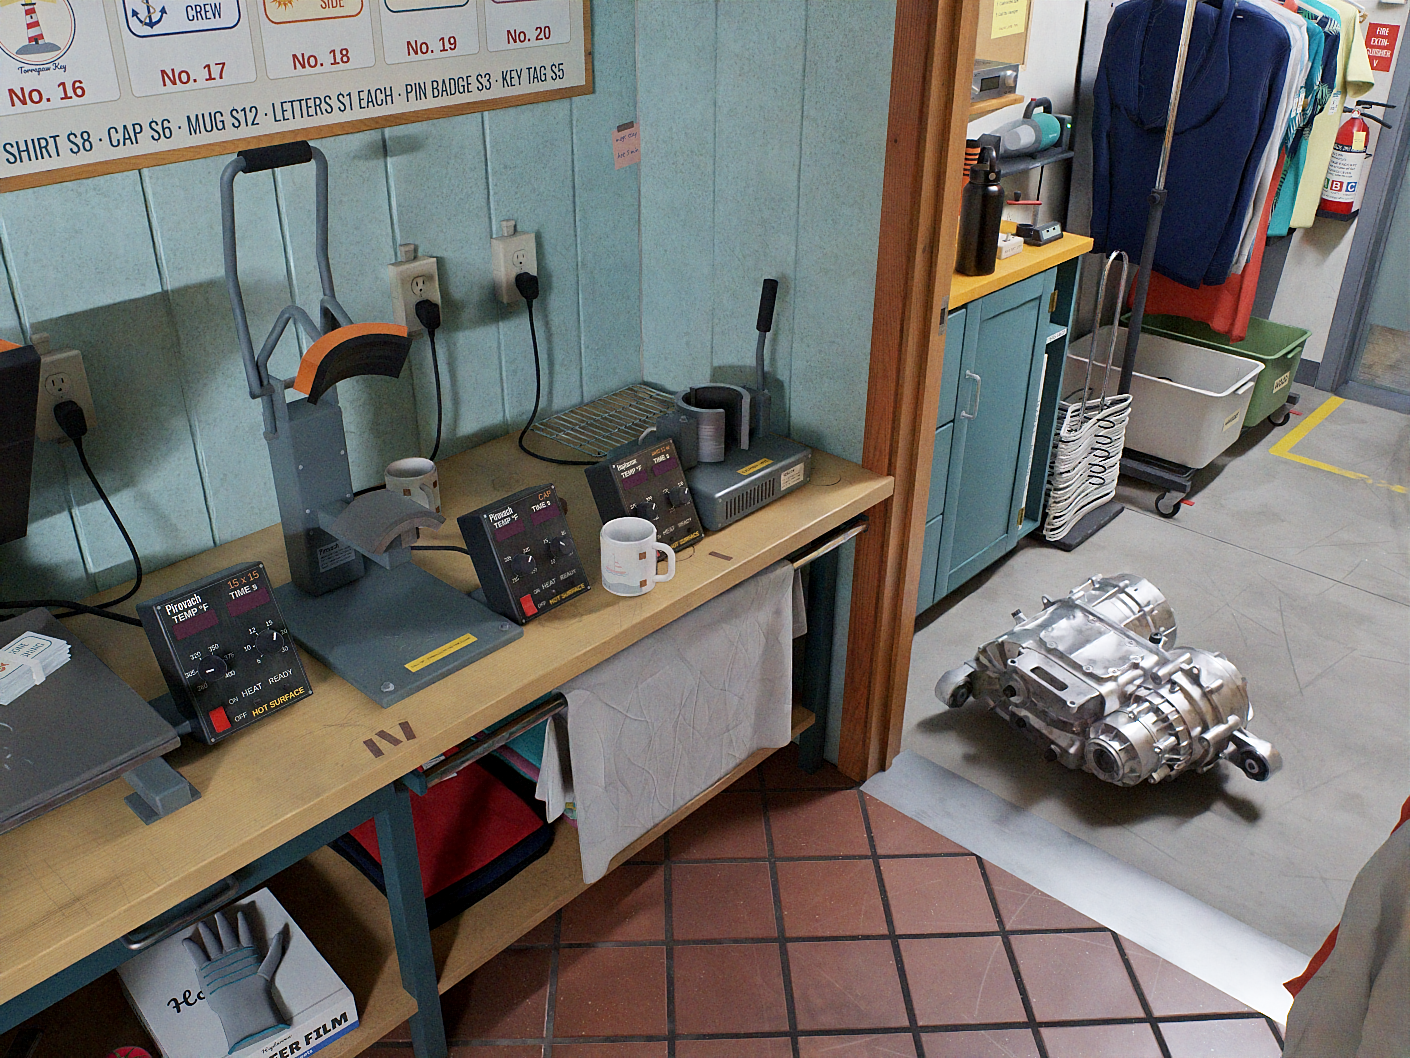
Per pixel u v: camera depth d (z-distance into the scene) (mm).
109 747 1324
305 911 2007
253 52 1722
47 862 1335
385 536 1597
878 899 2265
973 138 3267
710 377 2457
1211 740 2417
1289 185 3600
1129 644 2551
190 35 1648
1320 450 4047
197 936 1865
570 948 2157
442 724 1564
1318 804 2498
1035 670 2568
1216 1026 2011
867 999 2062
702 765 2099
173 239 1746
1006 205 3449
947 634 3053
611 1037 1992
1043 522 3516
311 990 1779
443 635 1716
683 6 2167
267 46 1734
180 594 1478
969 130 3238
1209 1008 2044
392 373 1616
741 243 2272
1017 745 2667
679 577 1892
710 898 2265
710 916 2226
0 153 1521
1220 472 3889
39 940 1237
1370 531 3547
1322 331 4455
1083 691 2465
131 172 1670
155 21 1607
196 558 1930
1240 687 2489
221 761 1493
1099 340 3946
